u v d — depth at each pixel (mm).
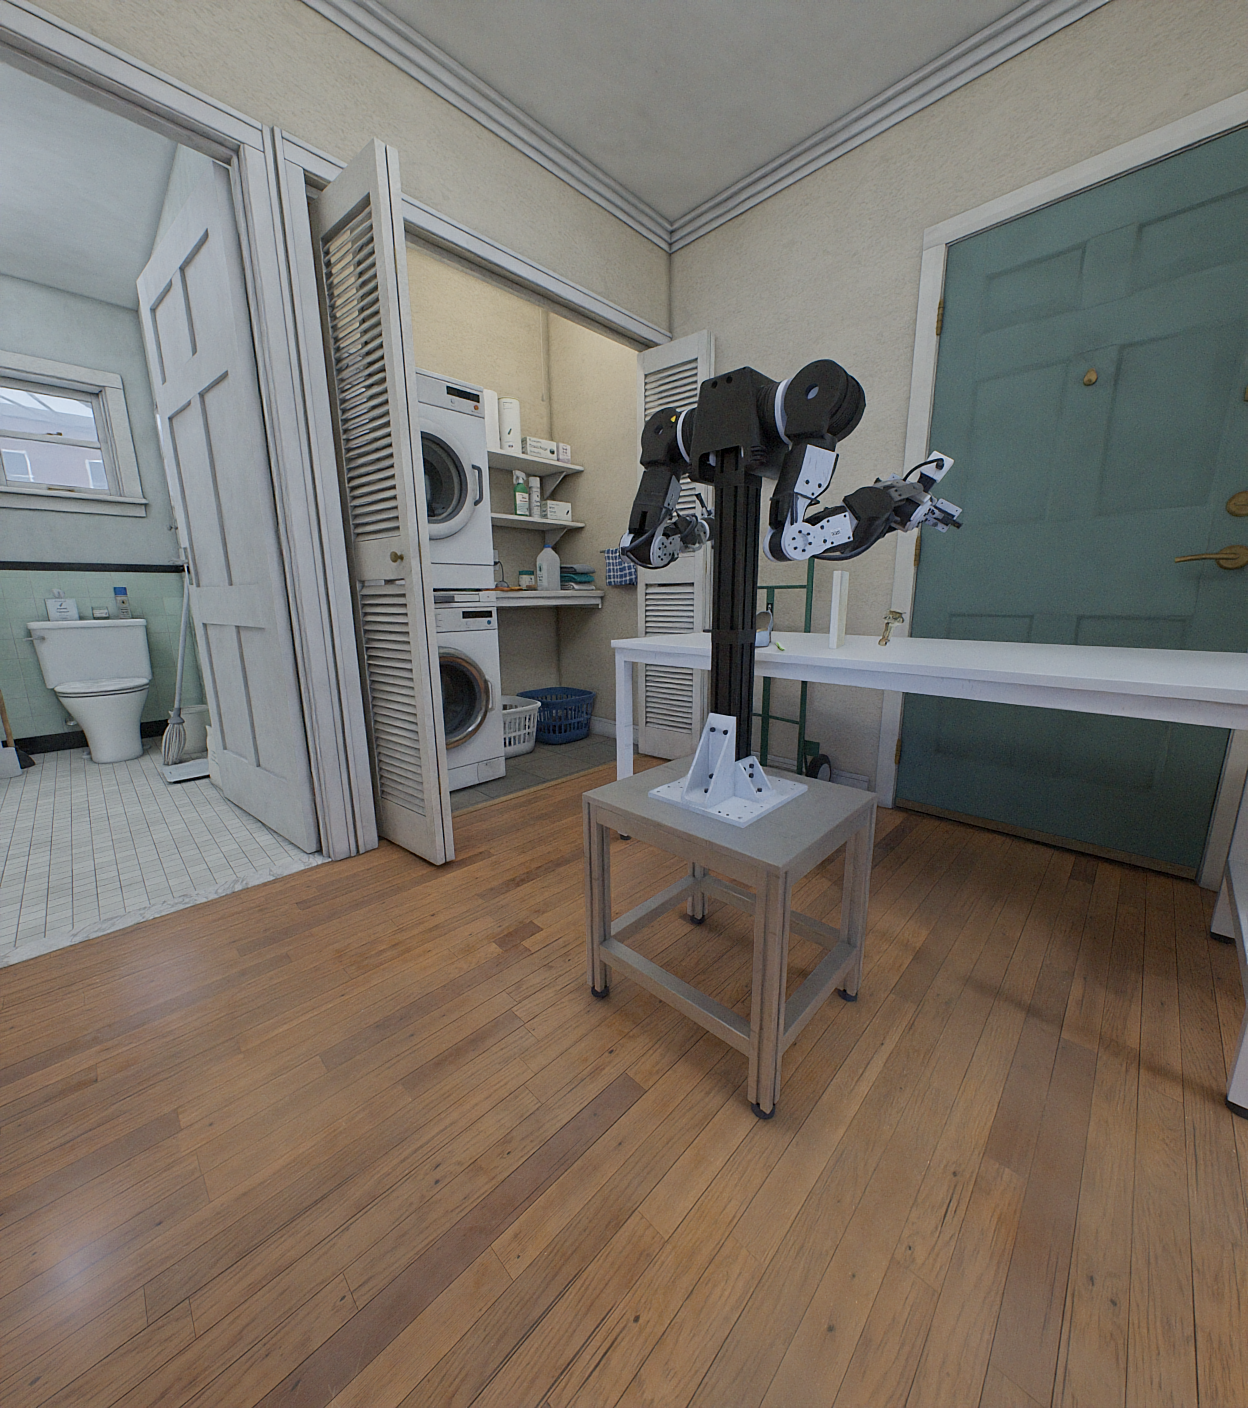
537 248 2039
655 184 2212
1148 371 1519
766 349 2279
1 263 2687
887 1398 588
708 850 892
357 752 1798
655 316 2520
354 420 1623
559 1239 736
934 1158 836
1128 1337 634
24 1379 608
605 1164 832
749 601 996
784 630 2415
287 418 1535
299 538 1596
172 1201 787
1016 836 1908
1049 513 1715
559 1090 957
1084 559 1673
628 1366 614
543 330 3174
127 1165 837
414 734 1707
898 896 1556
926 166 1802
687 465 1049
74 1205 783
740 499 941
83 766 2848
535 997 1179
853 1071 989
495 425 2738
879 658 1242
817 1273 696
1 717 2775
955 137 1737
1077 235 1576
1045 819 1843
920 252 1849
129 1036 1085
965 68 1677
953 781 2026
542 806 2246
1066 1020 1102
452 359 2811
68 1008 1161
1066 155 1567
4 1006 1168
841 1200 779
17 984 1235
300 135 1481
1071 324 1614
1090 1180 803
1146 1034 1065
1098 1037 1059
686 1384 599
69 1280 697
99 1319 658
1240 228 1371
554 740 3151
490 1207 775
